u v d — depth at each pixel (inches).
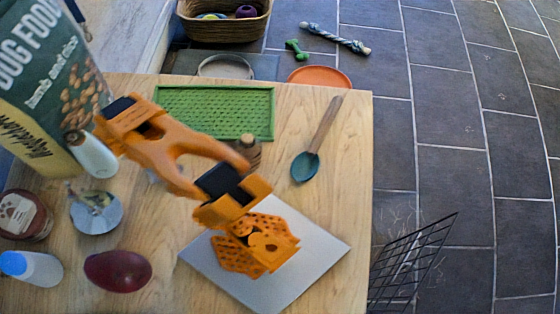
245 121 25.99
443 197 50.11
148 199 23.47
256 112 26.21
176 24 60.38
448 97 57.47
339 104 26.46
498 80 59.92
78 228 22.16
